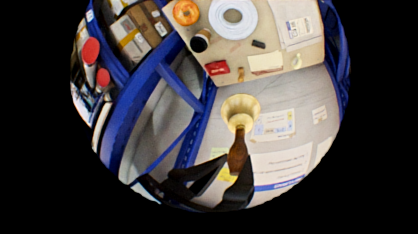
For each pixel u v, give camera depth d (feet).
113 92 1.400
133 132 2.577
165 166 1.669
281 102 1.655
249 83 2.360
